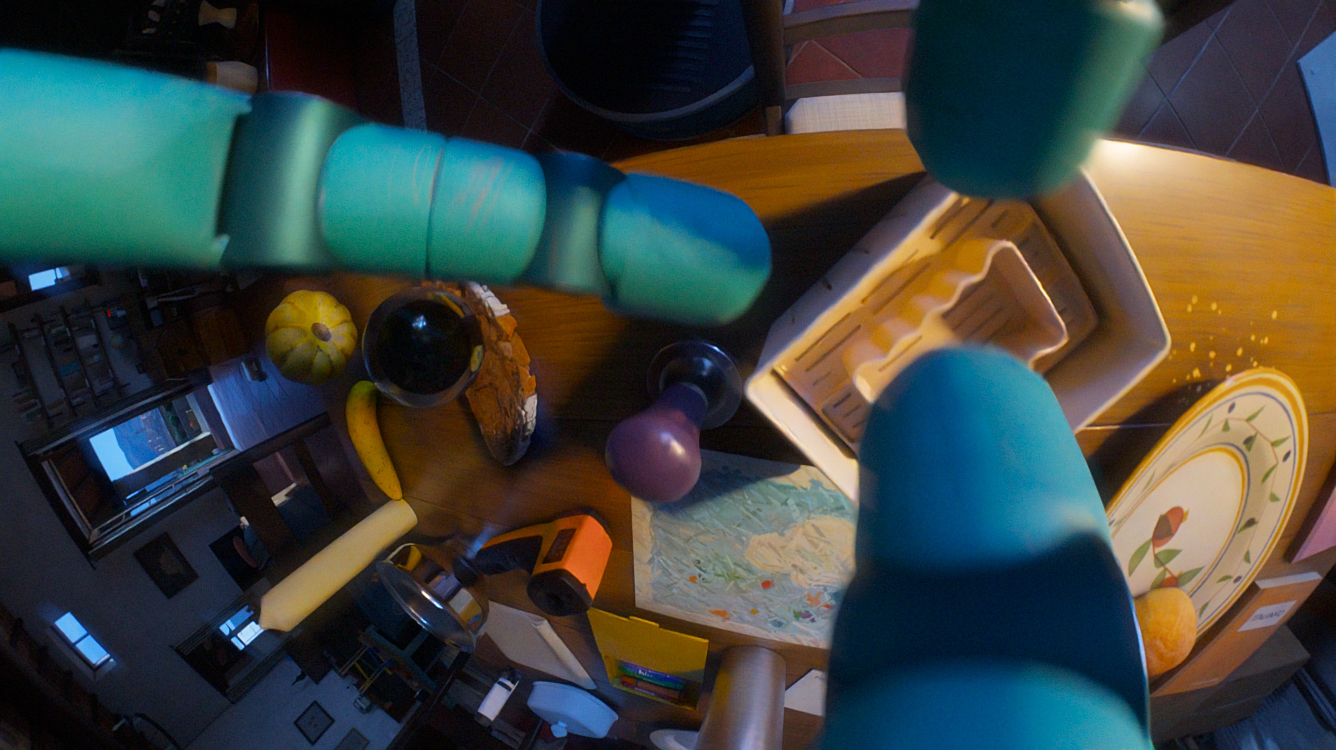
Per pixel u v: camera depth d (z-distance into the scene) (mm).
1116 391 82
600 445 271
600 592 350
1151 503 137
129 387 2500
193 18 627
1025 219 98
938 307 105
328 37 887
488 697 502
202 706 2466
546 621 413
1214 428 100
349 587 2085
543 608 235
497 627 485
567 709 455
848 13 226
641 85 598
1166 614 124
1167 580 141
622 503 287
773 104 393
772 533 251
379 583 2244
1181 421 105
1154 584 147
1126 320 84
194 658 2634
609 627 339
